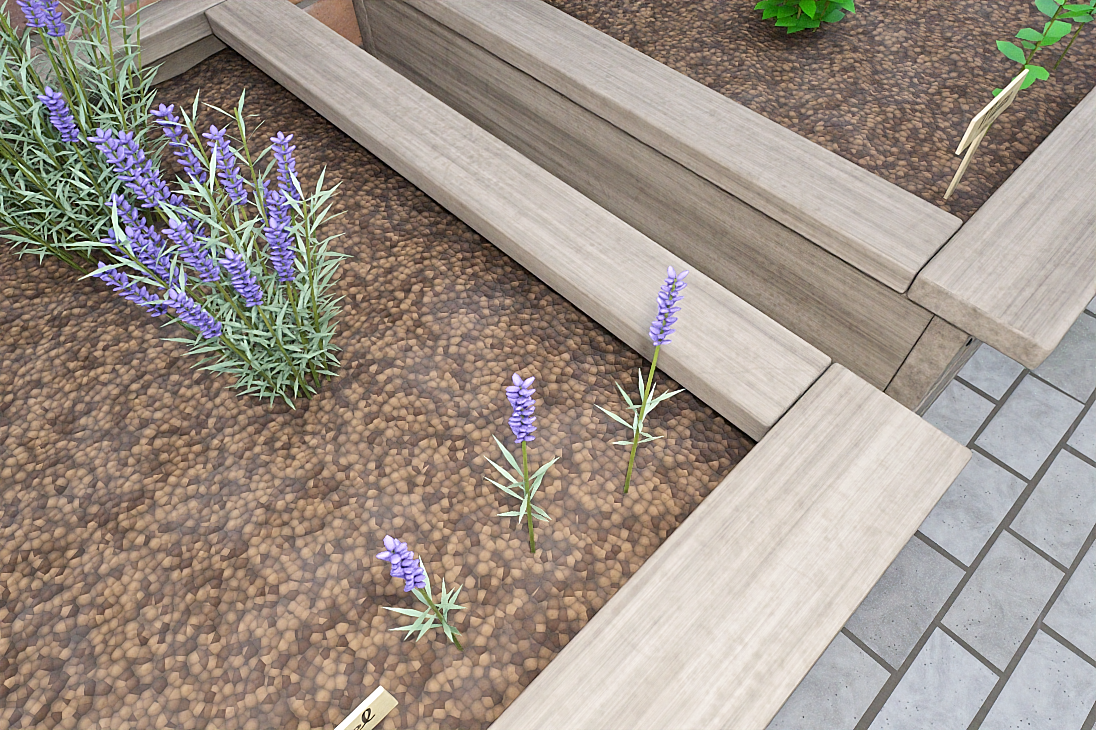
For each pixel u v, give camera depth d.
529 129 0.772
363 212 0.628
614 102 0.619
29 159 0.568
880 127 0.672
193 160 0.412
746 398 0.447
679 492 0.476
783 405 0.444
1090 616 1.060
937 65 0.728
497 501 0.476
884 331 0.582
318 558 0.459
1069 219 0.523
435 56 0.819
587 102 0.644
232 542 0.465
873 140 0.663
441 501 0.478
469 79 0.797
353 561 0.455
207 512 0.480
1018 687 1.011
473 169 0.573
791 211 0.549
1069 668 1.023
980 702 1.002
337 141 0.683
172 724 0.407
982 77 0.710
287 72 0.655
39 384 0.539
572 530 0.465
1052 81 0.707
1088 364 1.303
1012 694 1.006
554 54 0.656
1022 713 0.992
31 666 0.426
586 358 0.540
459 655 0.422
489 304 0.572
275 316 0.491
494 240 0.555
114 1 0.441
